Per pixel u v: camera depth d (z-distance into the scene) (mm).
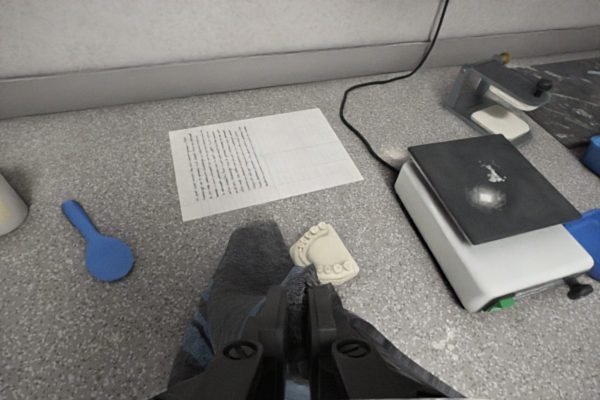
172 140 492
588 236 437
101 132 490
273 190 446
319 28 564
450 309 359
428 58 681
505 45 728
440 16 628
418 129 563
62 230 379
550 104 653
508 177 379
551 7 706
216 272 352
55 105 500
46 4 415
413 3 589
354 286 367
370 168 491
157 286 347
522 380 319
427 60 685
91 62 482
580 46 819
